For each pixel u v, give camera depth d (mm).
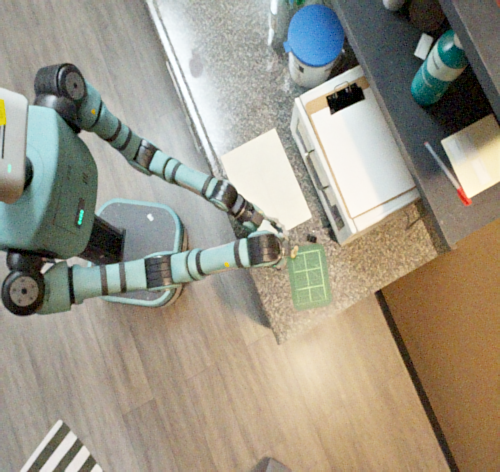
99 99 1165
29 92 2482
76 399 2232
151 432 2208
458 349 1590
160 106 2469
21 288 976
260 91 1507
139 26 2543
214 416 2220
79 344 2273
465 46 632
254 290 2315
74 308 2300
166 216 2106
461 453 1968
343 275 1412
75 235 1132
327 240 1429
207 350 2268
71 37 2533
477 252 1230
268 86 1510
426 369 2002
